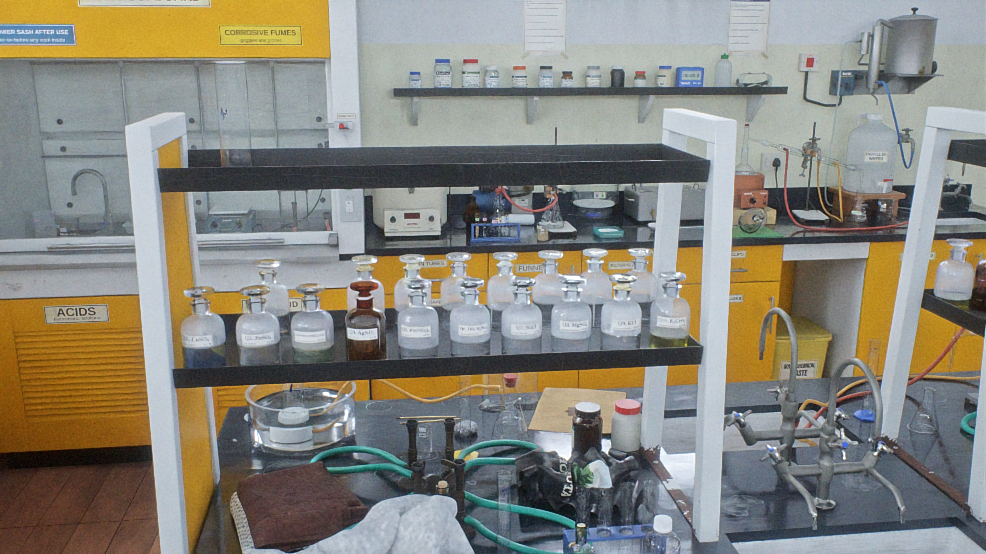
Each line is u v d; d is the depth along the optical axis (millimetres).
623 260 3843
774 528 1736
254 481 1764
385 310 1851
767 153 4495
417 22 4147
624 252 3834
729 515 1783
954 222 4492
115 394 3642
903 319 1994
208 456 1851
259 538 1618
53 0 3196
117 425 3666
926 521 1774
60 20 3216
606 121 4383
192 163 1696
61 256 3435
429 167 1503
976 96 4605
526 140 4355
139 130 1418
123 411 3666
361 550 1405
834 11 4393
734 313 3976
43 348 3555
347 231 3548
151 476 3669
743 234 3931
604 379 3975
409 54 4179
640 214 4151
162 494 1533
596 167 1542
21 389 3576
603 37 4277
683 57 4353
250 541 1643
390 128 4255
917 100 4568
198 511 1731
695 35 4333
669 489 1878
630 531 1724
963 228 4081
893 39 4303
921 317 4105
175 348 1579
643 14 4274
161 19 3259
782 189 4571
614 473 1817
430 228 3859
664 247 1861
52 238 3458
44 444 3646
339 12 3334
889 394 2055
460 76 4236
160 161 1512
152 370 1491
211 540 1690
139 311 3558
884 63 4408
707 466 1660
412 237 3870
